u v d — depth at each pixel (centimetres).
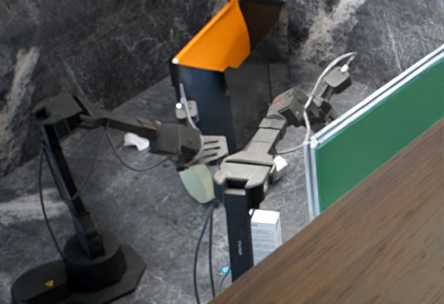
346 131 153.7
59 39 286.1
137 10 304.4
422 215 64.1
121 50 305.1
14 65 277.4
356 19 307.5
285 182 284.5
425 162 66.5
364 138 157.8
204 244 266.5
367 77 316.3
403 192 64.4
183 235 269.1
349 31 311.5
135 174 287.8
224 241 267.3
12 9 270.6
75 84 296.1
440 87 169.1
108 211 276.3
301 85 318.7
